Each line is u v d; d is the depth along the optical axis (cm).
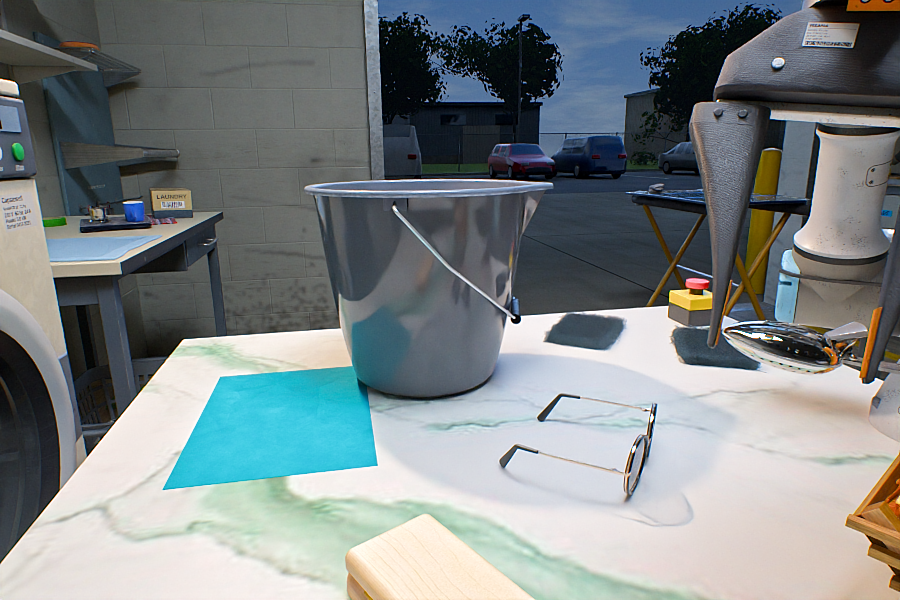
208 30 284.4
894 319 27.0
